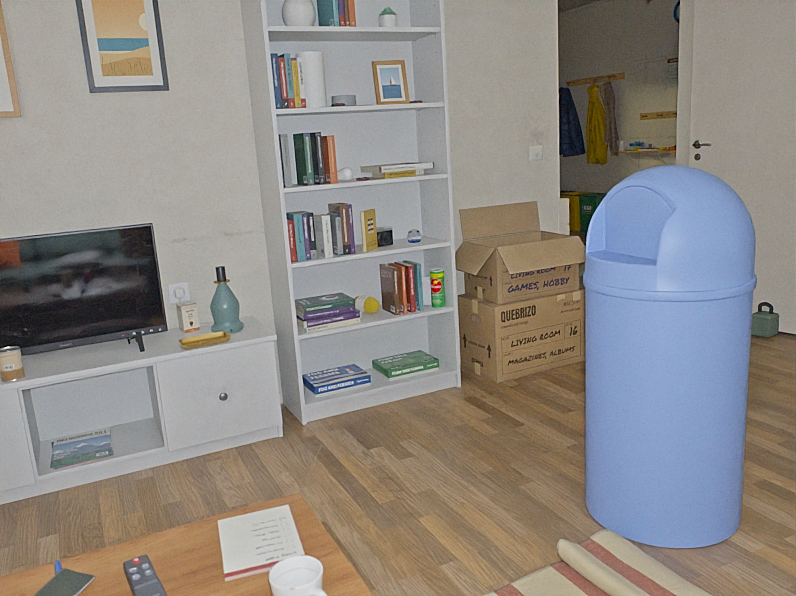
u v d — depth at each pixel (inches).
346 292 129.44
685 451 74.55
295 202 122.12
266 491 96.16
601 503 81.97
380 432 113.01
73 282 101.20
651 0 272.48
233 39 114.07
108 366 98.78
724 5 147.72
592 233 80.79
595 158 307.02
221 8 112.42
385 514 88.31
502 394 125.87
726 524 77.79
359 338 132.30
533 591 71.19
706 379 72.77
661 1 268.24
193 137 114.00
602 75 301.66
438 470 98.96
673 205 71.04
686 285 70.59
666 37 268.72
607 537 76.79
